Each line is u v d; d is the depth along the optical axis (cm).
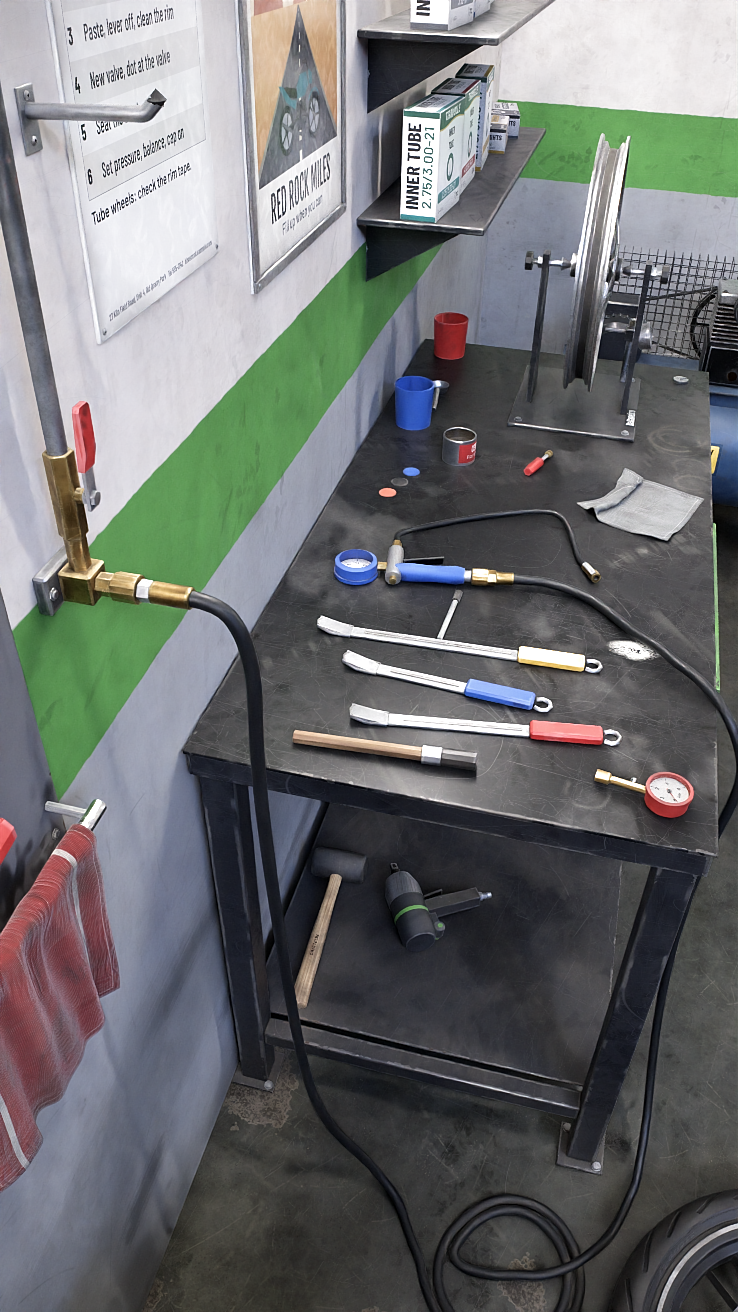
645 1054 188.7
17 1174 86.2
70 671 96.6
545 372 224.7
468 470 189.1
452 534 171.0
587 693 139.0
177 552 117.3
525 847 206.5
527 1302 154.8
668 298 305.4
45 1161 109.2
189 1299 154.2
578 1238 162.5
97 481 95.3
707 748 130.8
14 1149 84.6
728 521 344.5
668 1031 192.6
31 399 81.8
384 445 196.5
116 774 111.1
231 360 123.3
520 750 129.8
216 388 120.2
